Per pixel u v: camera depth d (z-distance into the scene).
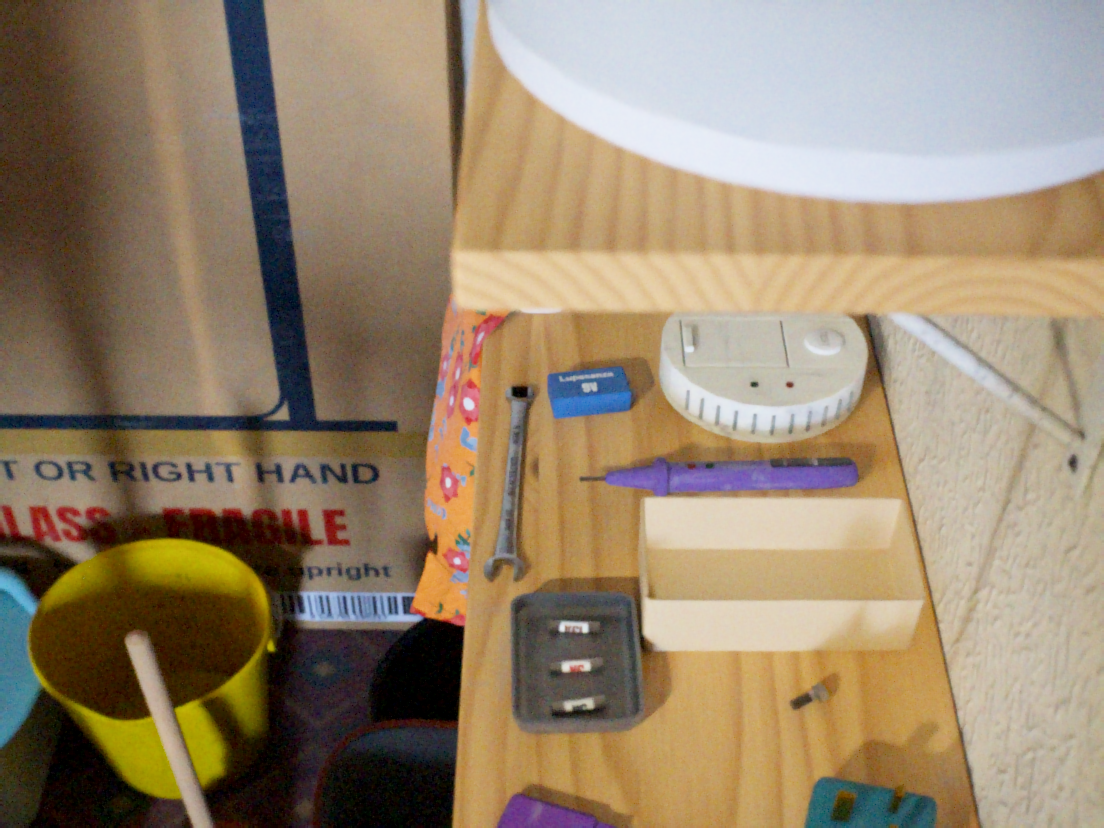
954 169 0.379
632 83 0.383
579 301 0.383
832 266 0.374
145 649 1.445
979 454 0.722
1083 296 0.380
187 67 1.506
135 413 1.831
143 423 1.842
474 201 0.388
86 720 1.745
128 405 1.822
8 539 1.987
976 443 0.728
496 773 0.723
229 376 1.790
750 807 0.709
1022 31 0.360
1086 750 0.563
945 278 0.376
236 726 1.823
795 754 0.732
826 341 0.911
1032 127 0.371
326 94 1.529
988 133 0.369
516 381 0.936
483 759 0.729
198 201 1.619
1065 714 0.589
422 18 1.471
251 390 1.805
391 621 2.098
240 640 1.974
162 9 1.460
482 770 0.724
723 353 0.906
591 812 0.707
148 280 1.692
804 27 0.360
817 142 0.372
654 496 0.863
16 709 1.790
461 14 1.567
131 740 1.748
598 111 0.401
